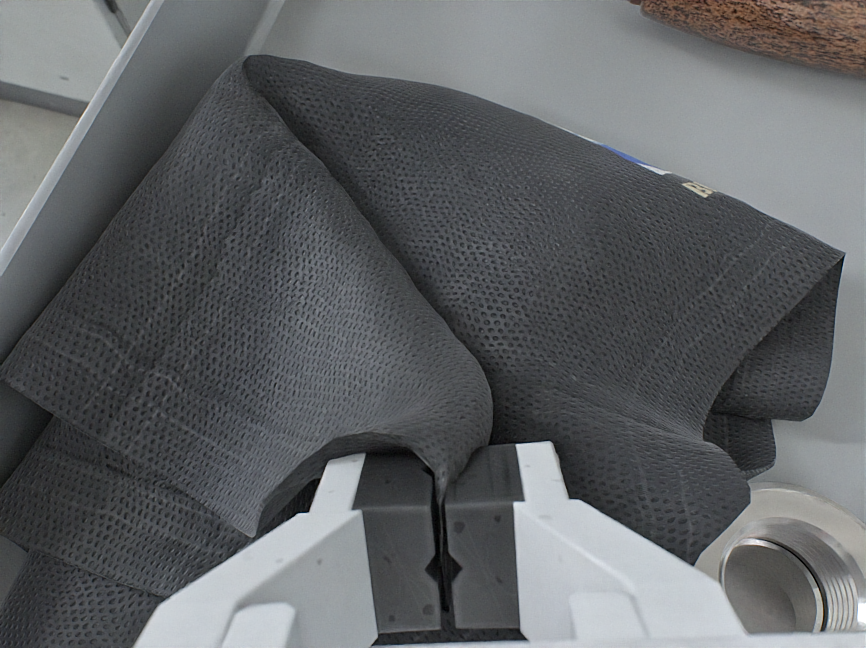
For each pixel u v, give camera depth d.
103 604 0.130
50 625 0.131
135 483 0.142
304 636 0.075
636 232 0.155
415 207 0.161
